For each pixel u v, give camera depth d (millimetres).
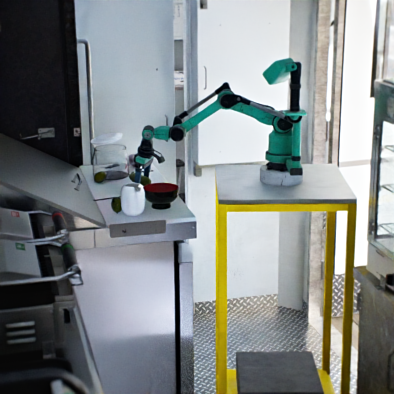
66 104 3247
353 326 4235
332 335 4135
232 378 3290
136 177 2955
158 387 2804
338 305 4294
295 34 4045
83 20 3894
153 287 2701
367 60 3979
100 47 3945
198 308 4369
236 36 3899
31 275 1976
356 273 2601
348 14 3883
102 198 2868
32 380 1098
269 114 2843
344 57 3935
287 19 3934
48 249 2275
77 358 1994
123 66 3994
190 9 3938
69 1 3139
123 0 3912
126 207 2662
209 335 4143
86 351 2028
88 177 3123
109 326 2702
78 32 3903
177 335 2779
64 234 2276
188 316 2760
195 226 2674
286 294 4432
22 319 1972
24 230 2273
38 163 2984
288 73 2512
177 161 5664
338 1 3857
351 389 3654
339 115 4006
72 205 2642
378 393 2578
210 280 4345
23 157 2957
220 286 2805
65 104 3246
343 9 3866
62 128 3261
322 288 4689
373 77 4011
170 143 4152
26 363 1951
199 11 3827
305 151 4170
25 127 3227
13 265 2003
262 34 3925
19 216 2380
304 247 4306
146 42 3989
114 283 2666
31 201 2543
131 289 2685
